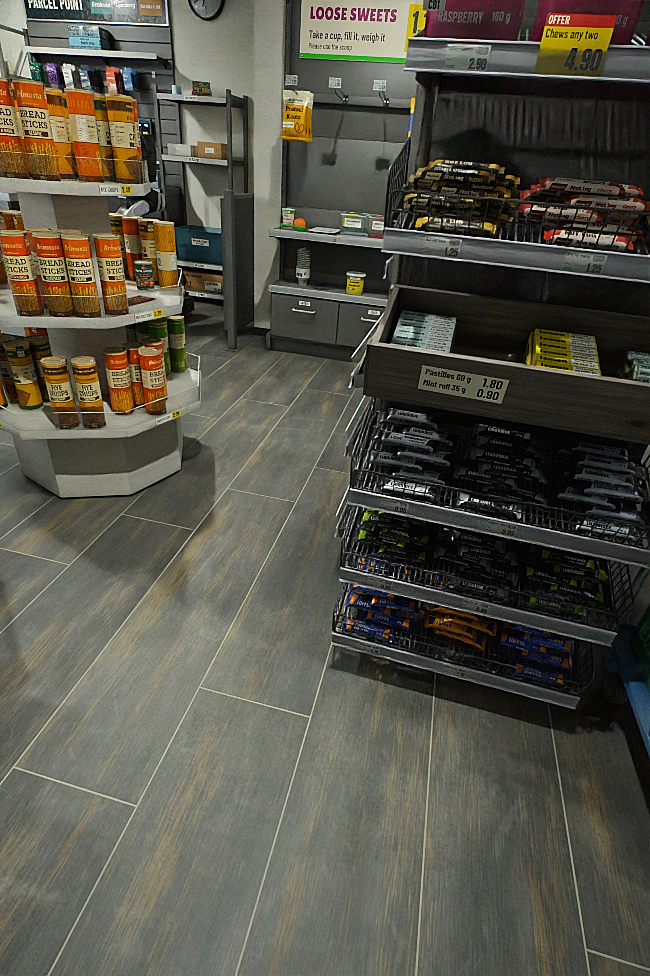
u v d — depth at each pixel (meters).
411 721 1.290
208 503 2.029
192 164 4.473
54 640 1.419
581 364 0.919
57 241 1.488
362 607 1.349
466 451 1.126
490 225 0.822
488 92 0.919
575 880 1.021
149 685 1.322
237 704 1.294
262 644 1.460
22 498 1.967
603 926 0.961
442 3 0.679
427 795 1.140
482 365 0.860
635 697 1.163
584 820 1.119
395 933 0.929
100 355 1.924
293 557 1.790
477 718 1.310
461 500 1.025
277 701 1.310
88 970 0.858
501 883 1.007
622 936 0.950
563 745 1.265
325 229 3.324
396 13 2.798
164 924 0.916
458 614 1.303
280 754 1.194
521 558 1.402
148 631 1.470
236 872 0.991
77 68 4.241
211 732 1.227
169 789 1.110
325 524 1.967
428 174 0.866
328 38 2.923
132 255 2.039
